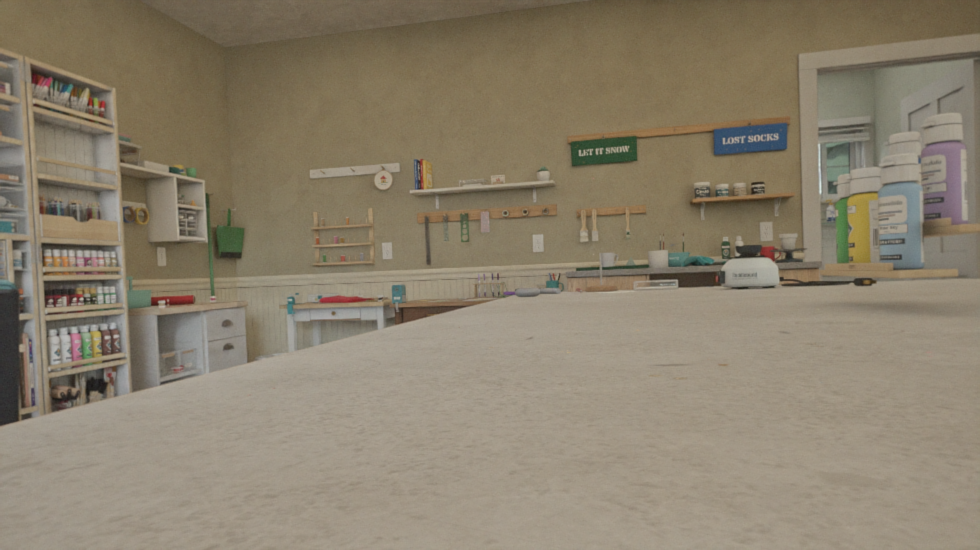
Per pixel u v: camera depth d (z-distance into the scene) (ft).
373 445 0.624
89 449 0.659
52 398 8.535
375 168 14.193
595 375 0.979
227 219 14.455
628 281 11.388
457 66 13.786
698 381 0.895
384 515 0.440
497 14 13.570
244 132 14.907
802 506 0.428
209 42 14.417
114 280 9.447
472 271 13.752
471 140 13.766
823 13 12.245
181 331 11.683
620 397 0.806
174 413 0.824
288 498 0.483
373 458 0.580
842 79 18.152
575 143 13.166
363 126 14.281
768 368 0.981
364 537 0.405
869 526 0.393
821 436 0.594
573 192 13.334
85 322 9.173
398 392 0.903
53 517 0.467
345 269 14.468
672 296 3.378
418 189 13.570
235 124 14.950
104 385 9.089
